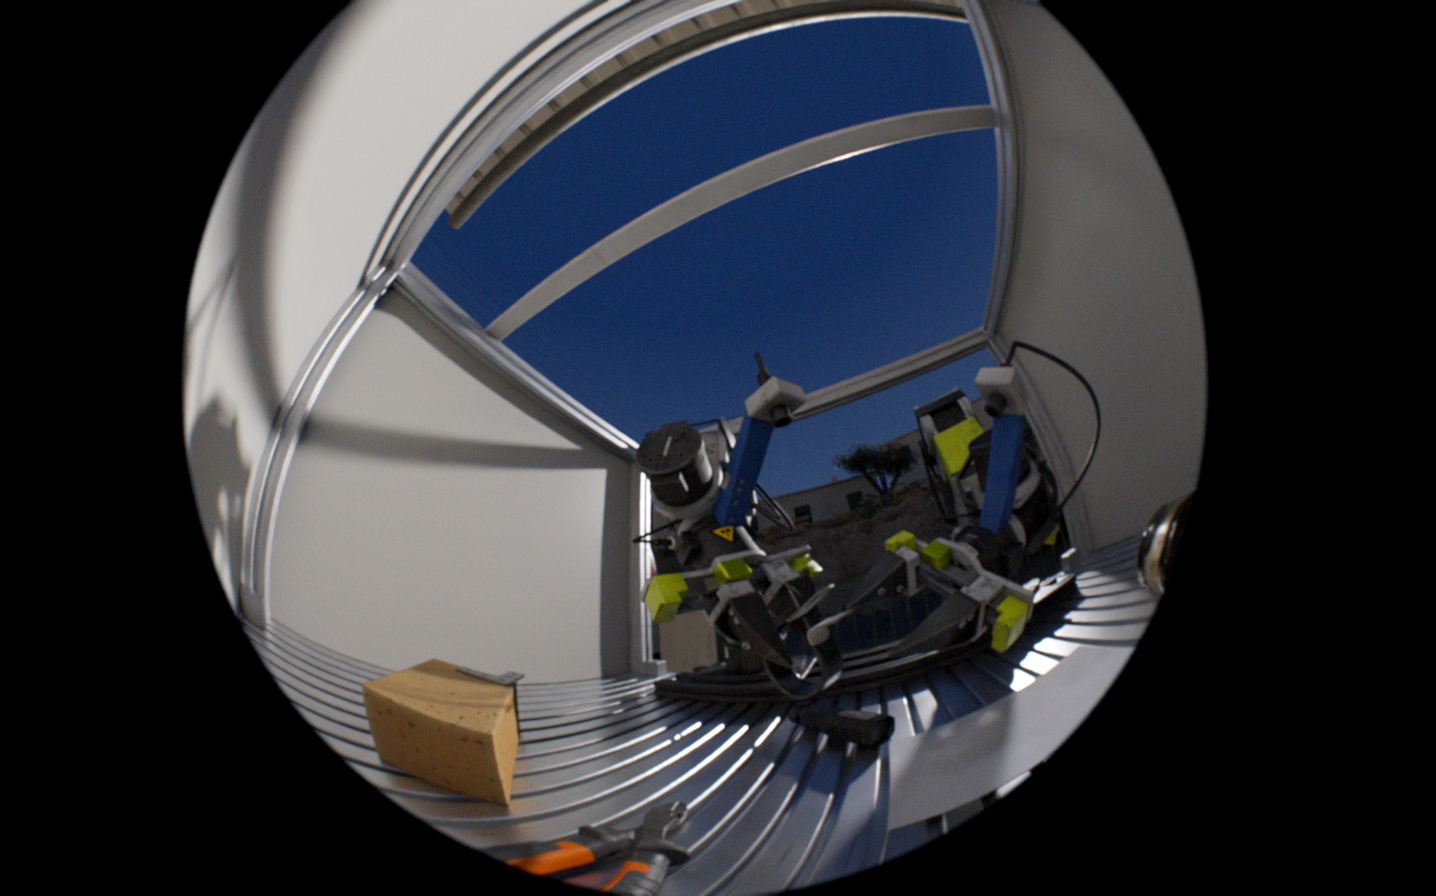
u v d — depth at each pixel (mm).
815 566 251
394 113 82
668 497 236
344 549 190
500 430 533
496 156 1208
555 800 58
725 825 52
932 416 370
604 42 184
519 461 550
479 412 500
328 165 57
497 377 564
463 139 235
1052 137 126
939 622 118
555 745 149
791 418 239
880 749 103
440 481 383
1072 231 187
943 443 324
